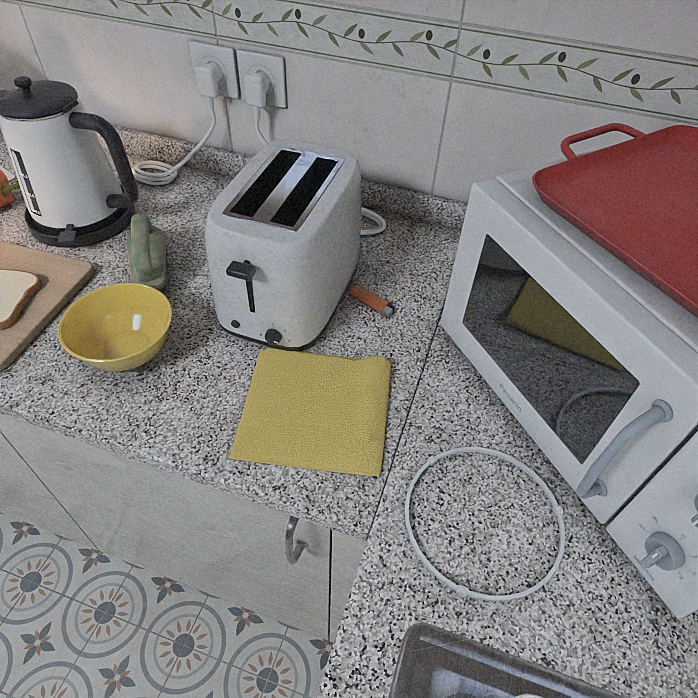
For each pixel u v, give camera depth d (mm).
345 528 639
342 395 746
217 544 984
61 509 1172
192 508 889
